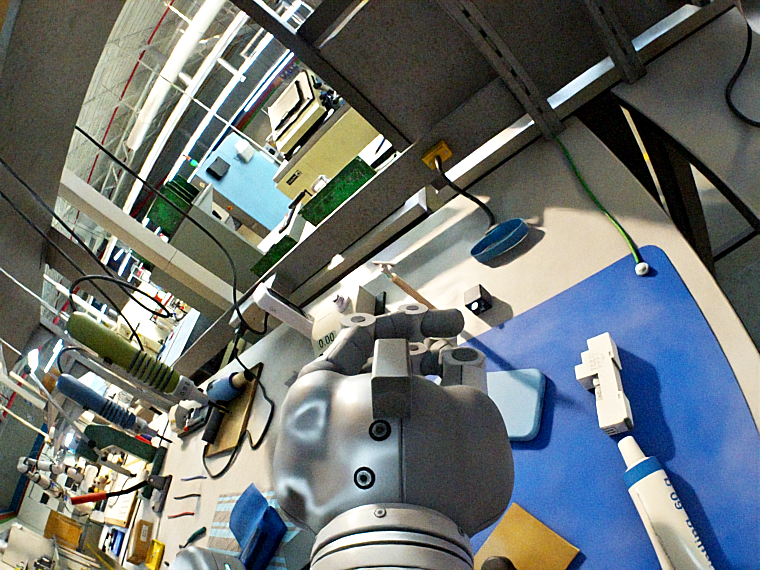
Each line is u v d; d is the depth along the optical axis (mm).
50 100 435
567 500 269
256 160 4991
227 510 665
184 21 7432
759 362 200
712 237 1028
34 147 477
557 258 438
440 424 134
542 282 437
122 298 957
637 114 465
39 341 1115
